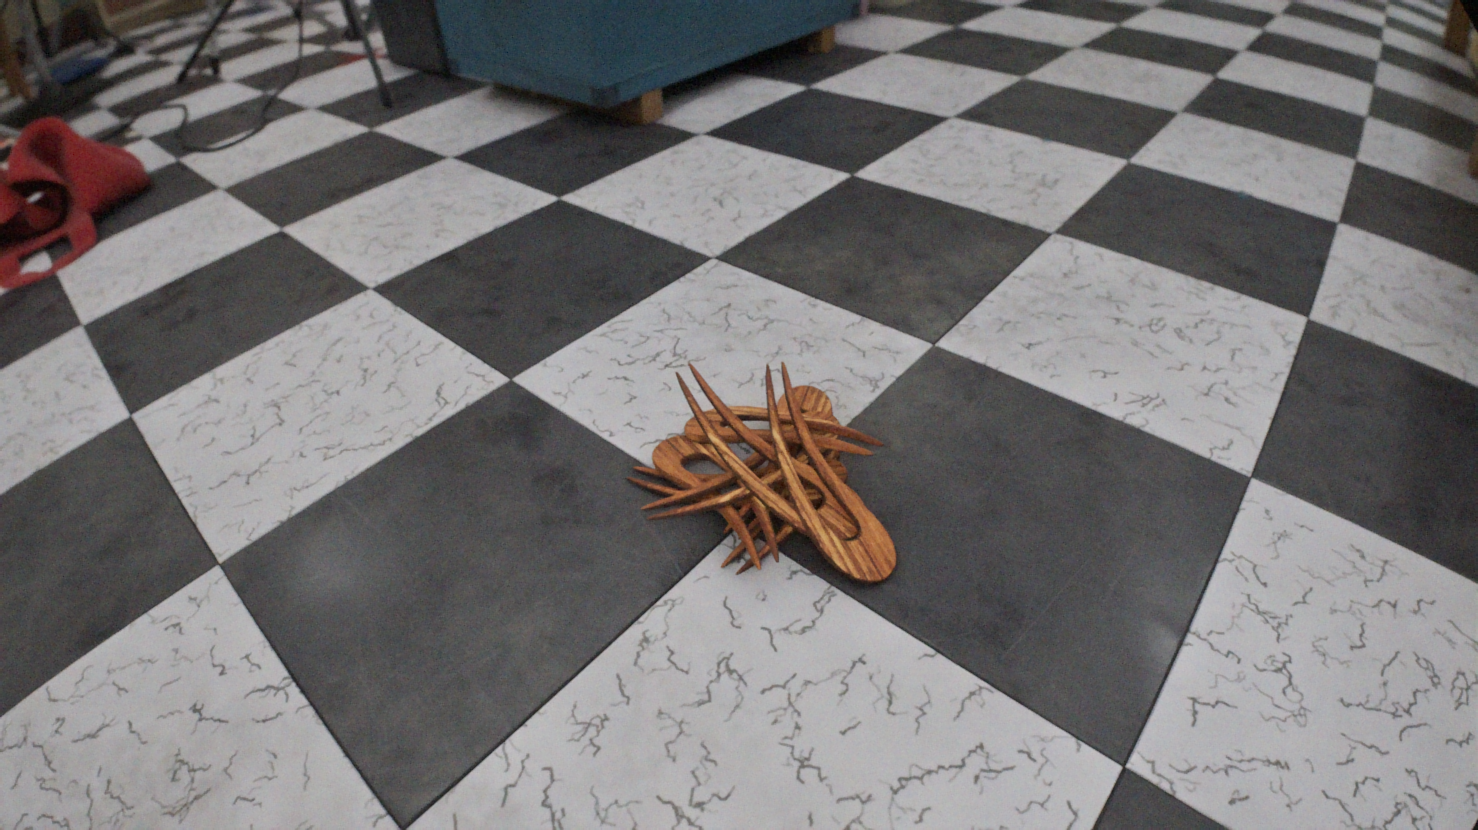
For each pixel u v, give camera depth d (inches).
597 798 13.37
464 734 14.43
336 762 14.01
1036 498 18.33
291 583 17.51
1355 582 15.64
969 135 37.00
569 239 30.47
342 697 15.12
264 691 15.25
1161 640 15.07
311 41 68.01
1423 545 16.18
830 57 49.07
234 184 38.93
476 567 17.66
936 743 13.80
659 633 16.02
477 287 27.91
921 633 15.65
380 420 22.13
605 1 34.78
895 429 20.56
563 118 42.35
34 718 14.58
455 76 51.65
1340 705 13.47
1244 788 12.52
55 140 35.83
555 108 43.91
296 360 24.94
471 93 47.86
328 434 21.78
